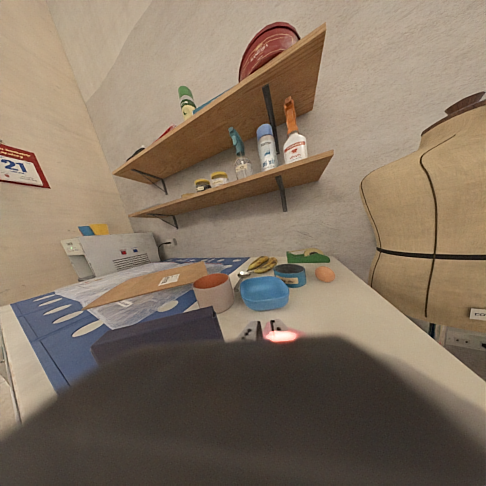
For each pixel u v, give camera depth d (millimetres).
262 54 291
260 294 278
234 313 231
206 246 790
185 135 469
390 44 334
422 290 251
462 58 299
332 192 464
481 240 203
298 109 418
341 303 224
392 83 348
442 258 230
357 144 406
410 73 333
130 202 1000
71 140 832
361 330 167
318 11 368
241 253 697
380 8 326
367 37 345
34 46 744
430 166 211
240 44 461
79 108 883
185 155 585
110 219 964
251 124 455
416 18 309
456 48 299
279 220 568
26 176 660
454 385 106
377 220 293
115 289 345
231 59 484
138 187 911
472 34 287
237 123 444
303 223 531
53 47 809
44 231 703
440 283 235
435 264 237
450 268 227
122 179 964
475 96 204
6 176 613
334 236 498
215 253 775
